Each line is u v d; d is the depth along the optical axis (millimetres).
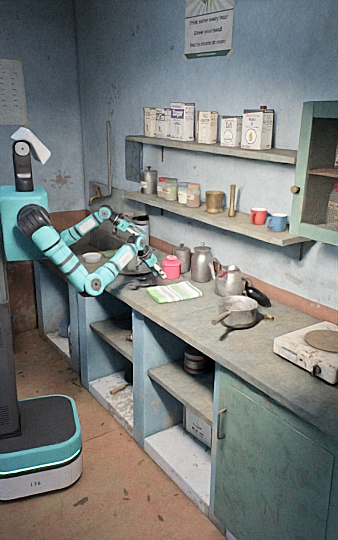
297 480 1685
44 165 3694
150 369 2520
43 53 3483
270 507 1829
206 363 2468
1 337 2195
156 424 2665
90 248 3802
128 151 3243
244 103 2346
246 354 1888
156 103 2922
